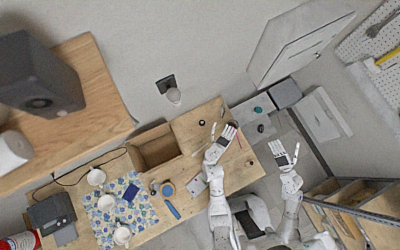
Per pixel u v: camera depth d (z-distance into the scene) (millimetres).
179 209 1427
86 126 473
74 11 465
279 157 1259
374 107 1299
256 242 1212
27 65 330
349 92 1575
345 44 1396
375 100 1315
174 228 2237
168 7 584
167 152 1502
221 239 1096
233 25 824
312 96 1880
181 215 1419
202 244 2204
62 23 477
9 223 1552
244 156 1500
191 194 1447
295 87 2067
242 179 1467
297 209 1230
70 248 1378
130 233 1340
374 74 1247
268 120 2223
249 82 1679
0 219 1504
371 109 1471
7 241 1302
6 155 400
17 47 336
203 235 2222
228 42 927
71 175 1474
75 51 512
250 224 1552
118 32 578
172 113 1442
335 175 2229
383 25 1118
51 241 1386
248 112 1982
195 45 822
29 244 1427
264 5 804
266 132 2196
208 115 1563
